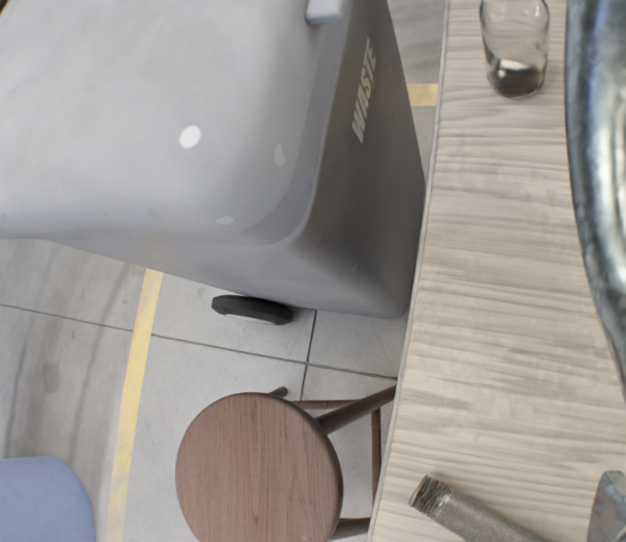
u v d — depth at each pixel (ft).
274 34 0.832
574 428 0.737
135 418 4.413
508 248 0.819
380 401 2.972
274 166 0.878
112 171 0.896
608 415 0.716
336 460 2.118
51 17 1.106
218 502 2.292
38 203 1.051
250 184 0.848
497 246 0.828
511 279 0.812
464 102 0.881
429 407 0.842
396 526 0.835
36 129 1.017
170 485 4.165
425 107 3.665
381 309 2.850
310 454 2.132
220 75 0.814
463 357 0.829
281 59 0.839
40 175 1.006
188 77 0.830
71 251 5.124
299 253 1.431
